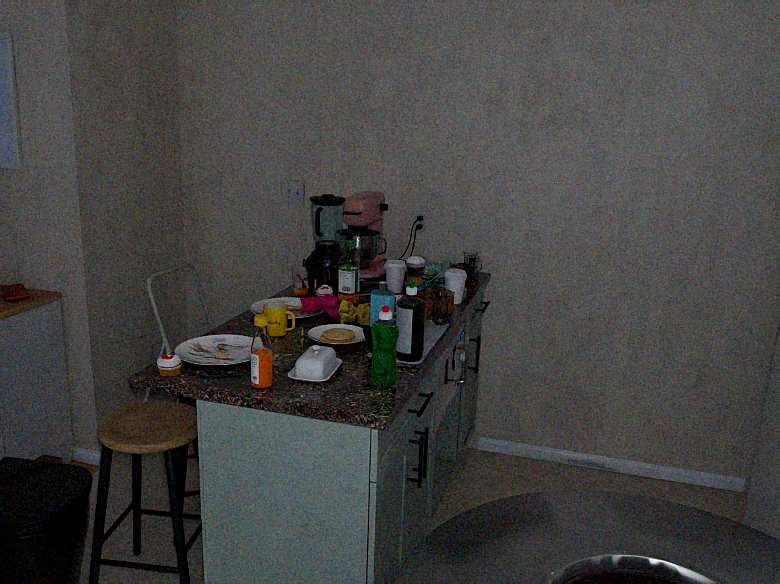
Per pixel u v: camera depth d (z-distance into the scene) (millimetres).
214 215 3679
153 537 2762
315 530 1916
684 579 1328
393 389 1941
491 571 1314
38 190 3013
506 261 3294
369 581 1906
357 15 3222
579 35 2974
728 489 3236
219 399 1904
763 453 2411
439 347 2310
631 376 3252
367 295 2865
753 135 2873
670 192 3017
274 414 1865
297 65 3360
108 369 3270
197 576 2546
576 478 3310
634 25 2904
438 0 3105
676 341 3157
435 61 3171
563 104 3058
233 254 3701
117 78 3116
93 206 3056
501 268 3308
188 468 3286
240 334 2347
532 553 1366
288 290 2900
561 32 2992
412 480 2164
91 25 2922
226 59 3456
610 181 3077
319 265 2906
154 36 3335
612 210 3104
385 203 3396
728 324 3076
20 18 2839
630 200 3072
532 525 1467
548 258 3234
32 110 2926
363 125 3336
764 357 3064
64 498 2172
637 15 2892
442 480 3027
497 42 3076
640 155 3017
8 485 2229
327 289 2758
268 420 1875
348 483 1850
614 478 3320
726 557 1372
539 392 3398
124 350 3371
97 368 3194
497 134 3169
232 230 3669
